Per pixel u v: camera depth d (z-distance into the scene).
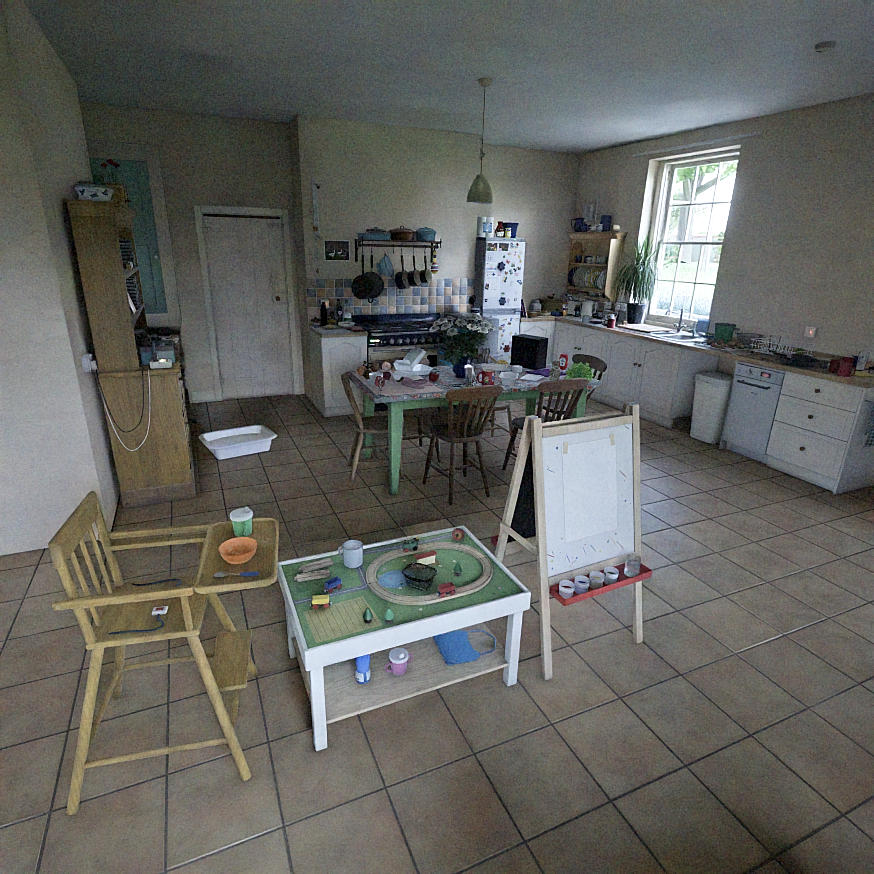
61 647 2.505
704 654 2.555
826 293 4.704
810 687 2.375
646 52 3.481
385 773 1.945
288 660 2.460
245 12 3.013
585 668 2.453
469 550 2.479
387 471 4.527
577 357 5.032
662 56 3.546
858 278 4.469
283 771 1.944
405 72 3.999
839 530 3.733
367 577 2.266
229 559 1.800
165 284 5.794
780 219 4.987
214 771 1.938
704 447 5.252
